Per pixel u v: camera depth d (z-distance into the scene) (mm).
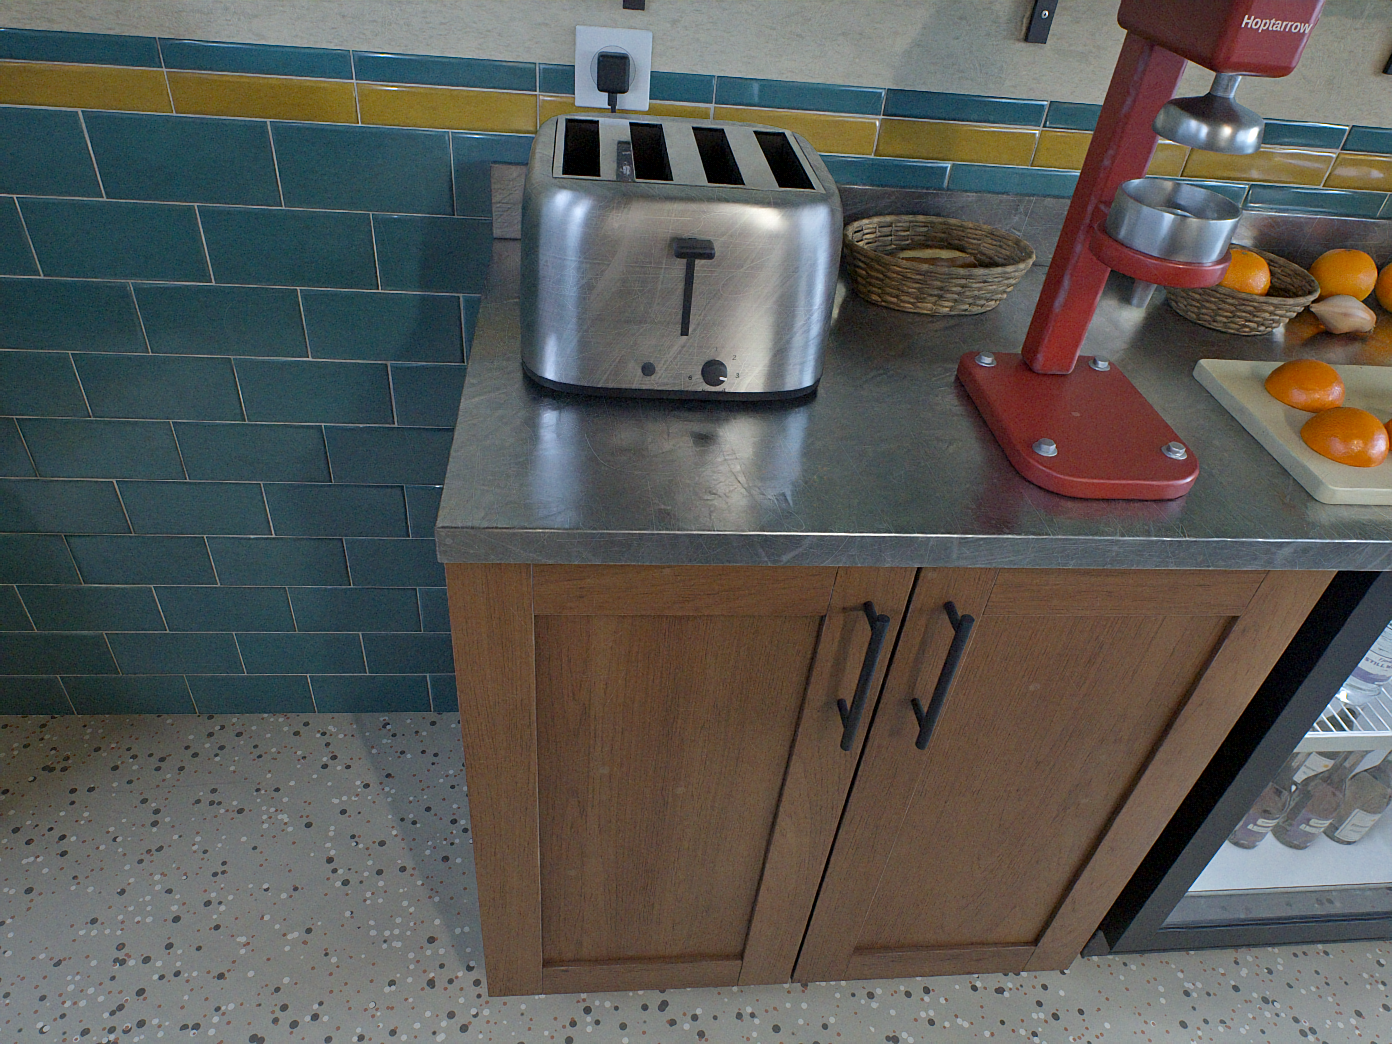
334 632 1559
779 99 1095
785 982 1259
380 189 1119
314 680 1622
